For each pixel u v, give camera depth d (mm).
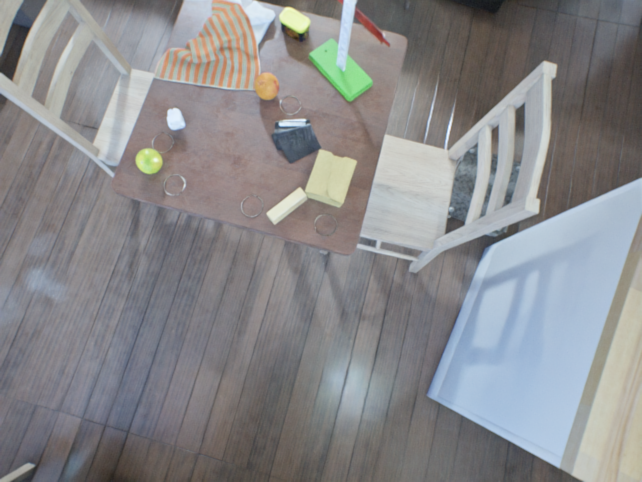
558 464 812
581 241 1095
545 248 1271
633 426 788
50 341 1729
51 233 1832
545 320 1085
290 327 1742
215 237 1828
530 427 943
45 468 1623
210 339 1731
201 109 1136
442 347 1724
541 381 982
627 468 773
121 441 1643
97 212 1854
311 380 1695
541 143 898
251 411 1668
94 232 1833
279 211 1038
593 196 1870
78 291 1775
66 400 1677
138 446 1639
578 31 2060
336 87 1147
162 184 1087
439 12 2087
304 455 1632
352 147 1110
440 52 2036
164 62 1161
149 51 2038
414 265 1668
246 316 1752
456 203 1733
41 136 1936
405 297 1770
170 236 1829
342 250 1048
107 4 2097
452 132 1941
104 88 1993
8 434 1650
